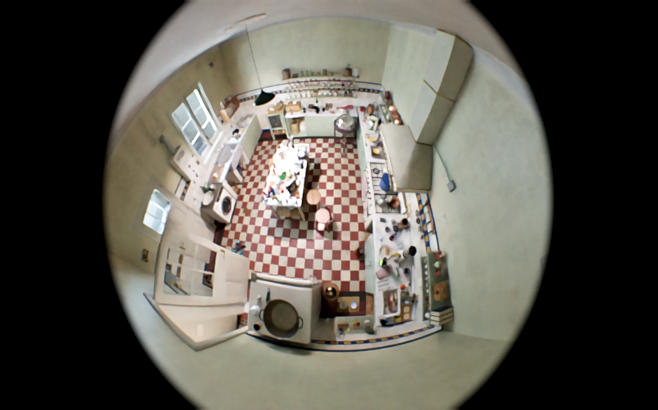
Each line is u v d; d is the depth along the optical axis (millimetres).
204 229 2849
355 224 3323
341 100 3917
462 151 1026
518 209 384
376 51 2565
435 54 804
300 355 896
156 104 1020
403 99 2242
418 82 1624
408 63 1753
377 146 3103
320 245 3133
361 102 3911
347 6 875
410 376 460
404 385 394
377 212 2464
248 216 3465
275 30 2126
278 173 2970
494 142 589
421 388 309
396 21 1457
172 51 270
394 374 539
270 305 1112
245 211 3528
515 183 413
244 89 3428
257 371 529
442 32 562
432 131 1383
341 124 3463
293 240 3191
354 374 629
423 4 250
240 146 3551
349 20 1973
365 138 3302
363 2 596
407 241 2208
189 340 443
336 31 2244
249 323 1064
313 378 583
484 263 680
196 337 1053
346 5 818
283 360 763
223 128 3329
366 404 317
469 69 619
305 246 3128
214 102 2721
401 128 1833
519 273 285
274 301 1119
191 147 2272
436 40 695
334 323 1969
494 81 392
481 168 786
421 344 846
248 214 3490
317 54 2780
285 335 989
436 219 1523
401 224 2197
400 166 1710
